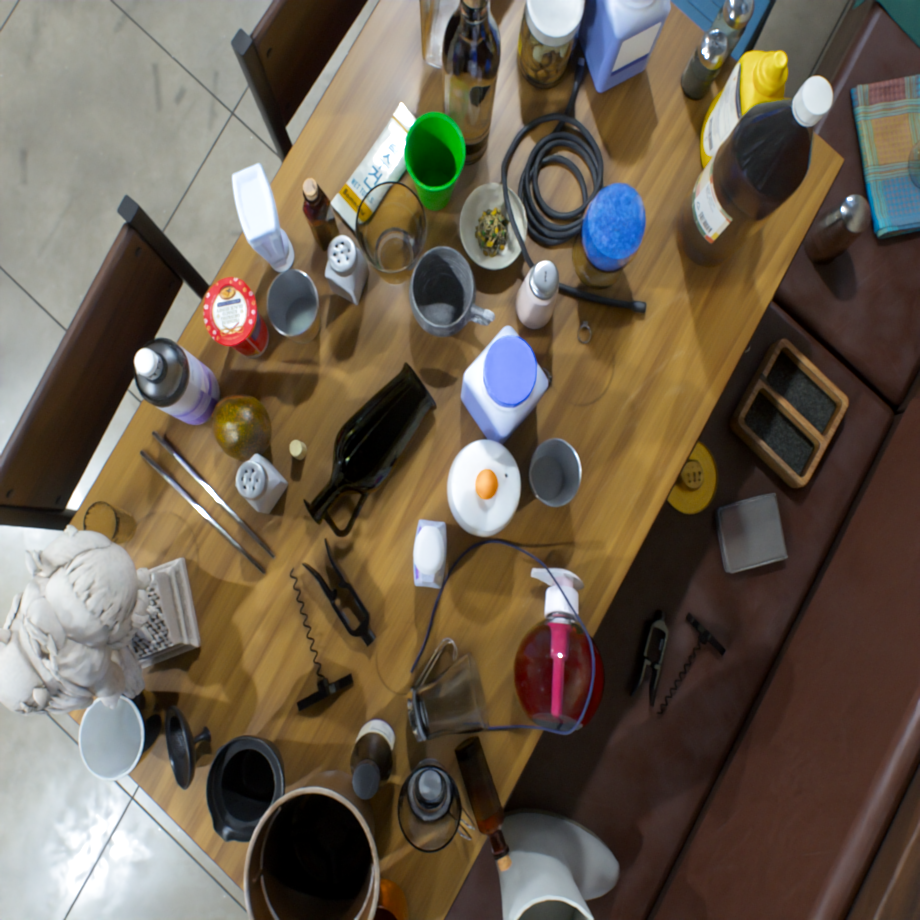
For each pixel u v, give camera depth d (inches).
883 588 40.03
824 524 50.27
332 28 41.45
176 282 41.25
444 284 39.89
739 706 49.30
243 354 38.83
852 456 50.64
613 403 39.90
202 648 38.65
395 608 38.94
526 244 40.48
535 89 41.14
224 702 38.46
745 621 49.72
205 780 38.16
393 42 41.23
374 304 40.12
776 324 51.25
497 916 48.09
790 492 50.40
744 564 49.26
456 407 39.77
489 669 38.77
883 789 32.93
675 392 40.00
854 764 35.08
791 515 50.29
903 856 31.55
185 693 38.47
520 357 33.24
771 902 35.68
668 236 40.63
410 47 41.22
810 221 40.80
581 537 39.35
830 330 51.32
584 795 48.73
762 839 38.86
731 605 49.78
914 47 52.88
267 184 33.95
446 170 40.03
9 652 27.33
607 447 39.72
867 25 53.14
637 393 39.96
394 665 38.72
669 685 49.34
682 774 48.92
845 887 32.49
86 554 27.89
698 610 49.73
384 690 38.62
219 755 35.23
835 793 35.31
